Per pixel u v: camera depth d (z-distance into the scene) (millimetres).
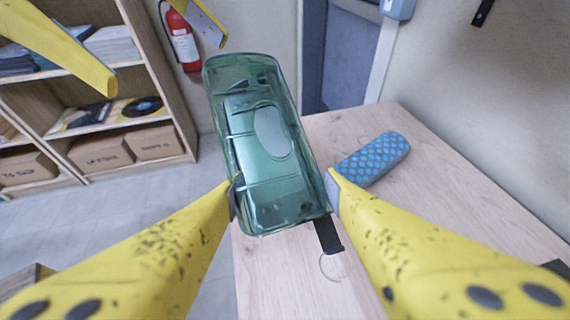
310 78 1828
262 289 368
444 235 50
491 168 517
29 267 543
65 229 1445
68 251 1336
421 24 619
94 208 1553
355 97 1389
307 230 438
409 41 672
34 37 78
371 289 360
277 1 1527
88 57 81
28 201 1627
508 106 458
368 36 1134
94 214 1518
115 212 1521
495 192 479
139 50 1192
